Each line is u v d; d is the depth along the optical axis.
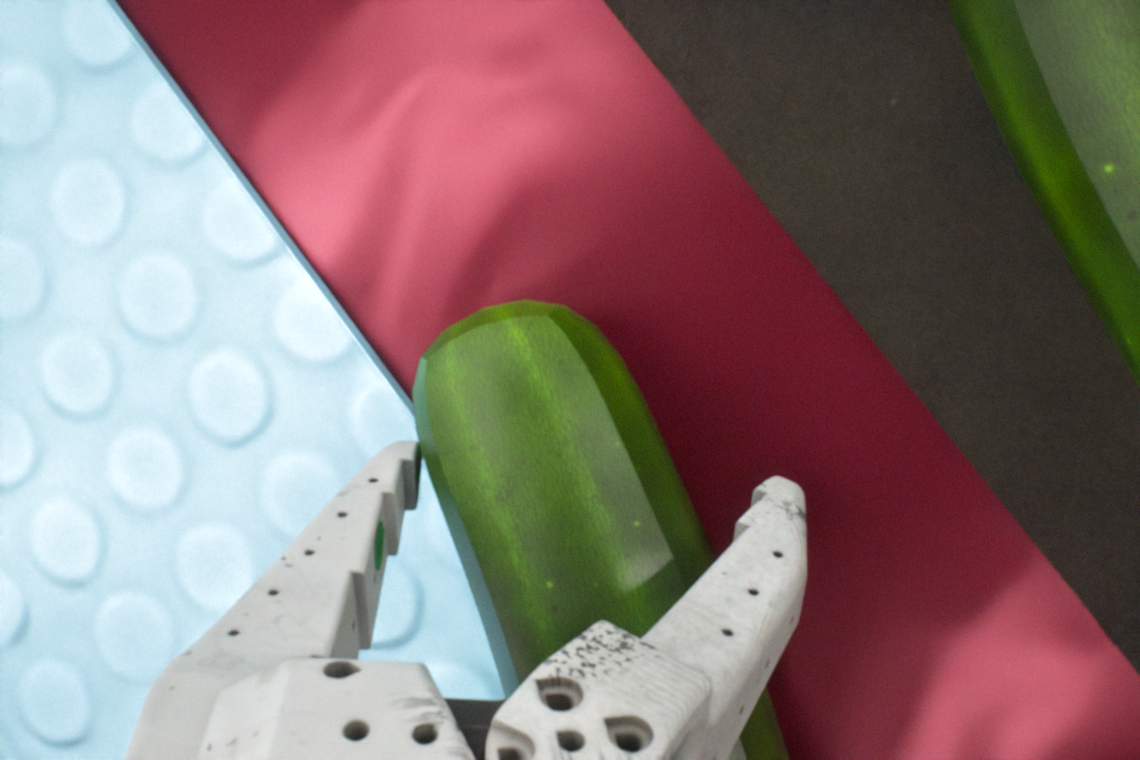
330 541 0.200
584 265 0.246
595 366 0.213
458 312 0.254
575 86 0.244
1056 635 0.228
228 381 0.265
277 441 0.263
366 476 0.215
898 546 0.234
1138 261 0.182
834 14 0.227
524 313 0.215
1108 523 0.221
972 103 0.222
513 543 0.208
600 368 0.214
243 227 0.261
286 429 0.262
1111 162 0.180
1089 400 0.220
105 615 0.277
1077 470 0.222
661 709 0.156
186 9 0.266
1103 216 0.184
